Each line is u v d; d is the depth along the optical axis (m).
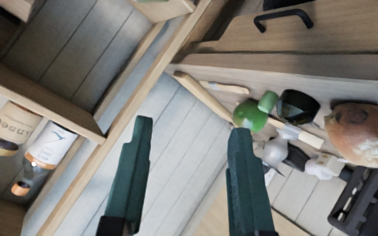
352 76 0.270
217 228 0.920
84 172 0.515
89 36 0.697
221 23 0.907
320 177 0.628
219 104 0.760
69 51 0.681
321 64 0.309
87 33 0.693
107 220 0.112
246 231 0.120
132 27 0.751
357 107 0.288
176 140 0.928
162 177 0.935
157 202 0.951
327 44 0.334
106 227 0.110
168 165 0.936
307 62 0.327
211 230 0.935
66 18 0.659
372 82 0.252
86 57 0.706
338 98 0.318
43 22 0.636
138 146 0.142
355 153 0.293
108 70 0.745
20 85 0.492
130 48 0.763
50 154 0.547
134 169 0.132
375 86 0.253
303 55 0.339
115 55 0.745
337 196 0.703
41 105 0.446
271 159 0.606
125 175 0.129
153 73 0.538
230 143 0.173
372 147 0.277
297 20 0.406
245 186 0.135
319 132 0.477
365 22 0.309
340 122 0.300
